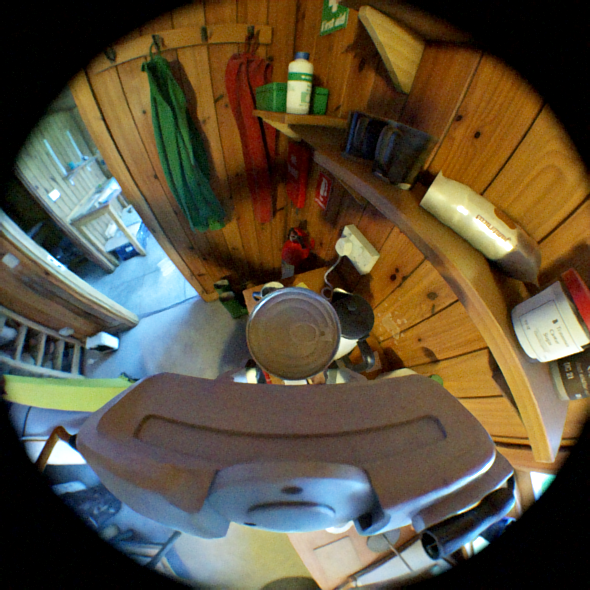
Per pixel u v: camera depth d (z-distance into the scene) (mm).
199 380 88
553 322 56
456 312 265
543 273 109
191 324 1408
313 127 331
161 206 670
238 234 1063
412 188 222
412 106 180
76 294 703
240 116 469
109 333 1190
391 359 508
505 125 83
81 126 725
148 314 1397
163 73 216
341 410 71
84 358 1033
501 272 140
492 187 142
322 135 357
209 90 360
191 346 1306
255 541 544
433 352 339
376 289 496
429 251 153
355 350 535
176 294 1550
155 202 637
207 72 299
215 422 59
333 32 171
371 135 204
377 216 394
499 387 152
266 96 315
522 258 104
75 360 894
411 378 91
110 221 1611
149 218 674
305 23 192
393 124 148
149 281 1598
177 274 1678
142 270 1667
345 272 640
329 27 163
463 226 142
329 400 79
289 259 796
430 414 59
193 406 66
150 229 733
